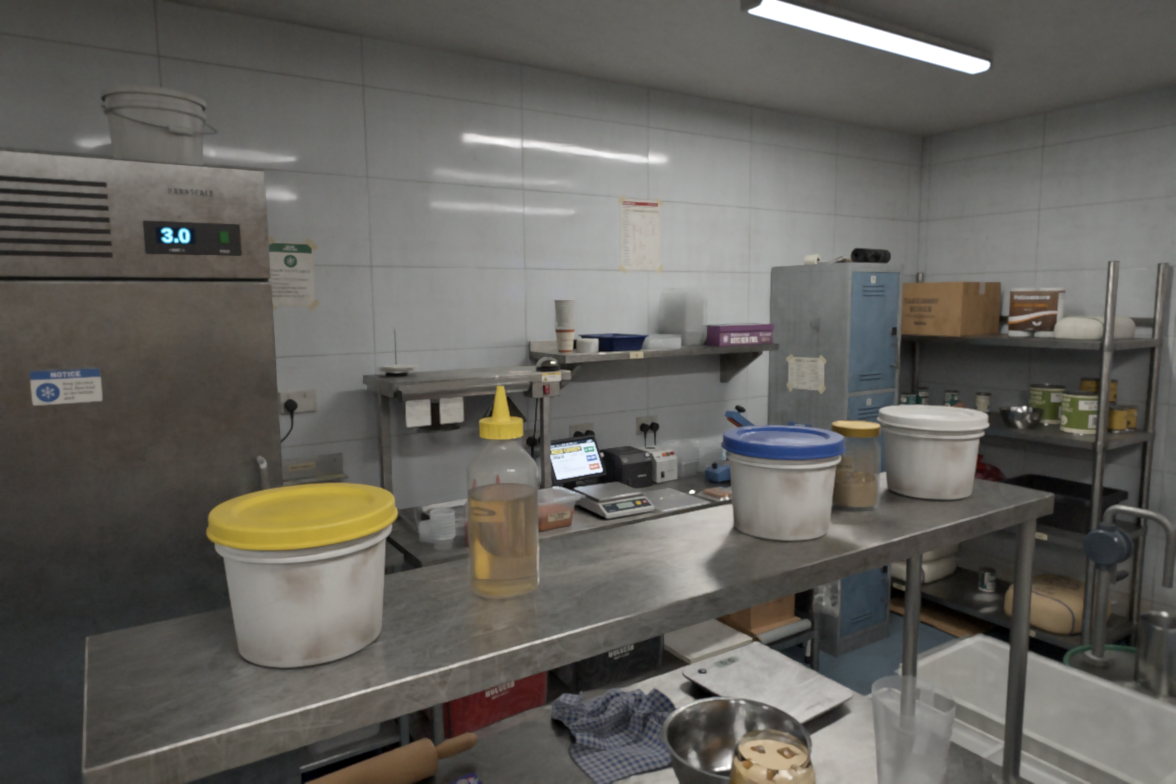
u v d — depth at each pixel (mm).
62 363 1559
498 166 2840
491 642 643
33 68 2068
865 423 1054
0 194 1484
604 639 684
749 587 780
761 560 839
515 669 636
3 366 1507
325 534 580
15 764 1582
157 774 494
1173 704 1965
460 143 2751
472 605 722
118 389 1617
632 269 3217
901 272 3476
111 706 546
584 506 2709
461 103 2738
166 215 1639
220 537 584
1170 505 3345
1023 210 3779
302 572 585
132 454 1643
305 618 592
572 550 878
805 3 2232
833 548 877
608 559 847
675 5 2290
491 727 2517
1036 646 3588
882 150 4027
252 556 579
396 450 2732
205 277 1692
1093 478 3126
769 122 3566
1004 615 3533
